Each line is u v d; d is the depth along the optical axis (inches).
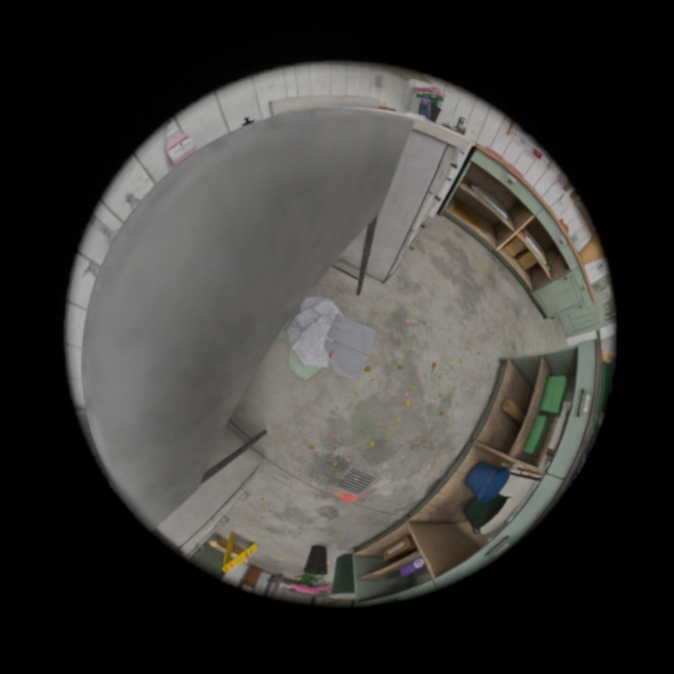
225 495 13.33
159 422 3.04
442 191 32.76
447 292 38.64
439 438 31.27
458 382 33.99
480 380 33.84
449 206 41.65
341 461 30.78
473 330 36.56
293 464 30.47
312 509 27.14
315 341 34.76
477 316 37.35
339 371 34.55
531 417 15.94
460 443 30.52
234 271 4.32
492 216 38.48
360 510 27.06
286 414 33.08
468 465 25.19
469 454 25.97
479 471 21.51
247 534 21.44
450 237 42.96
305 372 34.78
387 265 31.63
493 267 41.19
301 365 34.68
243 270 4.68
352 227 10.77
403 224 20.17
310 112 5.10
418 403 33.33
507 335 36.18
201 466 7.78
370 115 2.37
